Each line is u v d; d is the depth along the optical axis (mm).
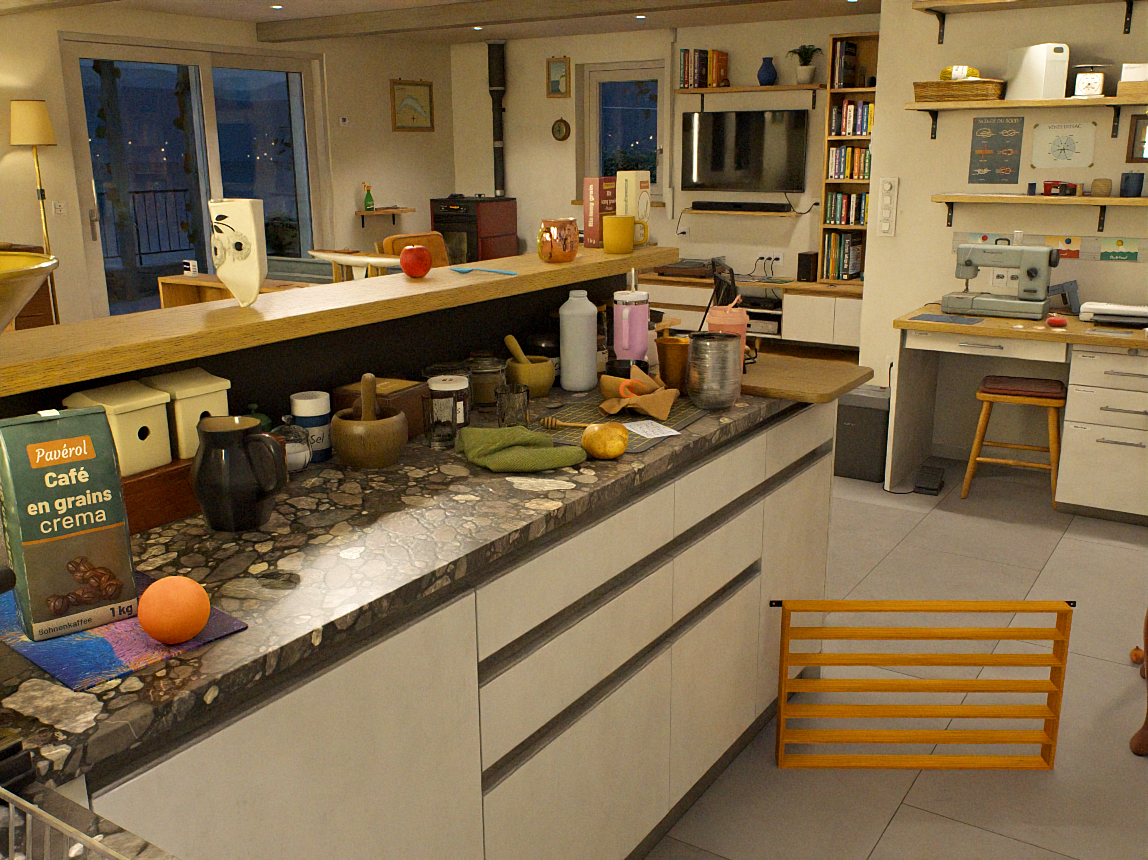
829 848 2267
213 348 1661
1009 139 4609
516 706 1655
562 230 2518
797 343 7893
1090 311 4262
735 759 2597
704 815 2382
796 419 2496
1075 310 4503
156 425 1579
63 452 1195
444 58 8979
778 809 2401
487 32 8084
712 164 7874
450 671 1500
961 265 4465
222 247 1819
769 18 7320
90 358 1489
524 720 1680
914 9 4704
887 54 4808
